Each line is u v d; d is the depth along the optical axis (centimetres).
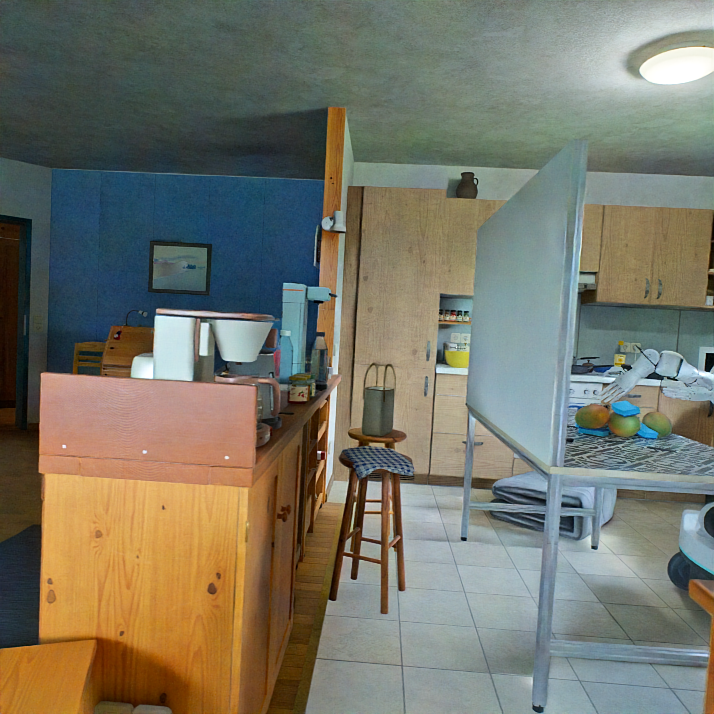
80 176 542.1
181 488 116.5
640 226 425.4
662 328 461.9
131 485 117.1
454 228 432.7
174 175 537.3
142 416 115.1
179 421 114.8
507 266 234.8
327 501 372.8
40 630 119.9
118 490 117.3
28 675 103.1
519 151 419.3
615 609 243.7
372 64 294.9
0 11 263.0
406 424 417.5
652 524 362.5
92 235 544.4
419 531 326.1
